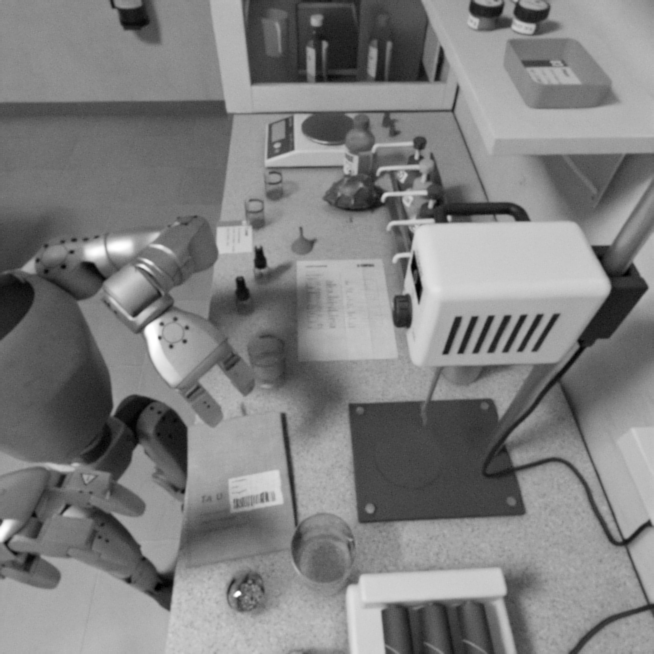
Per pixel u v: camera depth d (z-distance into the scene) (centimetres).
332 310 93.1
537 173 92.4
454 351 44.8
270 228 107.3
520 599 63.7
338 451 75.8
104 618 139.5
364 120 106.0
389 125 133.1
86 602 141.8
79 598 142.4
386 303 94.4
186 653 59.5
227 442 75.6
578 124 55.8
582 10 76.2
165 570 147.3
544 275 39.6
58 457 76.4
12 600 141.9
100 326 203.6
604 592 64.3
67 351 68.2
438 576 55.3
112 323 204.7
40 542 41.8
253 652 59.7
